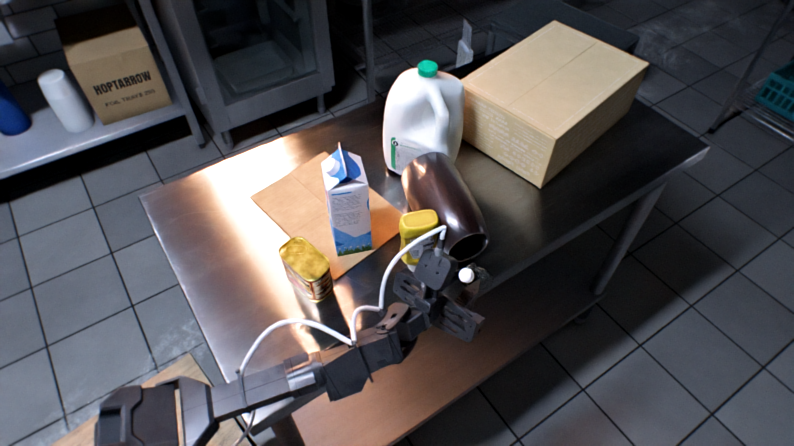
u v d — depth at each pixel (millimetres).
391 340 681
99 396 1747
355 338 666
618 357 1858
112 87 2149
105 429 612
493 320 1699
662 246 2178
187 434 622
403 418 1494
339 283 984
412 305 797
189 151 2510
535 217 1094
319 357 675
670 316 1967
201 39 1989
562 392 1774
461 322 743
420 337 1657
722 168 2480
